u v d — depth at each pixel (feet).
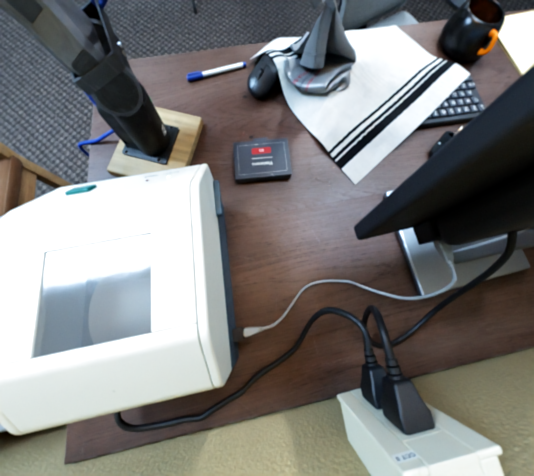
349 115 1.346
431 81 1.435
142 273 0.789
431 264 1.122
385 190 1.278
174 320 0.545
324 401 1.002
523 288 1.137
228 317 0.863
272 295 1.104
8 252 0.583
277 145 1.293
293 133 1.375
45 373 0.513
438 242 0.780
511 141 0.342
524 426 0.613
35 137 4.193
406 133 1.333
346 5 2.591
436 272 1.111
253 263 1.146
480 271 1.117
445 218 0.702
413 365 1.029
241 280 1.121
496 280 1.146
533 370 0.887
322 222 1.216
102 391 0.557
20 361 0.514
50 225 0.606
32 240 0.593
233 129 1.375
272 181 1.280
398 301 1.107
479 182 0.505
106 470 0.831
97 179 1.263
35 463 1.004
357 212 1.236
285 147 1.291
